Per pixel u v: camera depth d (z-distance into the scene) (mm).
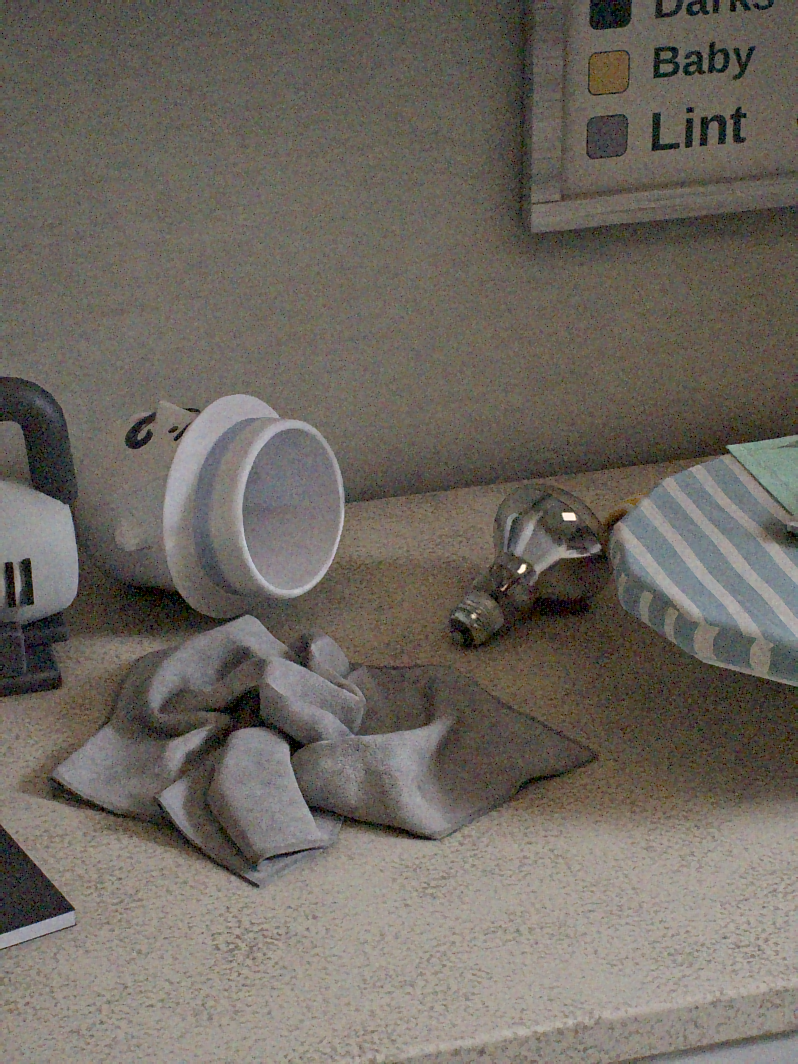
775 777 1449
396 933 1322
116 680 1548
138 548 1572
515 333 1754
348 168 1674
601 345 1775
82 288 1659
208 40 1615
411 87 1663
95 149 1624
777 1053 1308
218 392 1714
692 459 1810
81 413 1694
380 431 1757
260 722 1483
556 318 1758
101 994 1279
